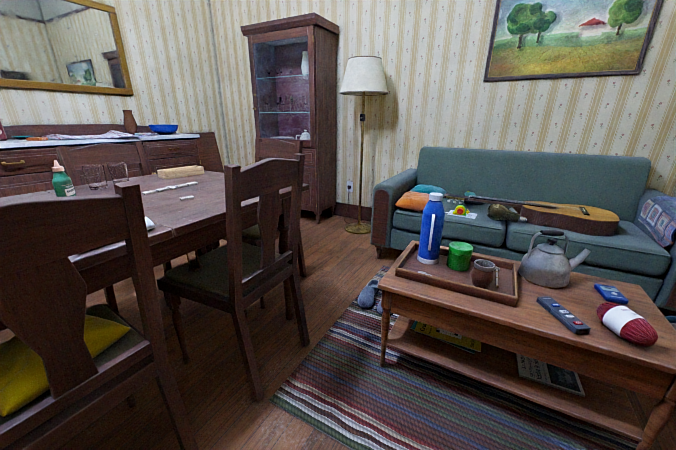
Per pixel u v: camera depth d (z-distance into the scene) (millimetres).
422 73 2494
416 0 2356
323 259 2310
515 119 2275
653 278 1510
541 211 1774
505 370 1122
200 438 1014
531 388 1047
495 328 993
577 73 2016
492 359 1173
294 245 1256
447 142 2562
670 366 771
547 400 1003
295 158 1110
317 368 1296
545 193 2129
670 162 1936
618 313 863
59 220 509
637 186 1893
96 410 670
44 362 560
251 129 3603
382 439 1011
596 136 2075
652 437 860
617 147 2039
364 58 2304
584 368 895
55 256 520
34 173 1965
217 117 3694
